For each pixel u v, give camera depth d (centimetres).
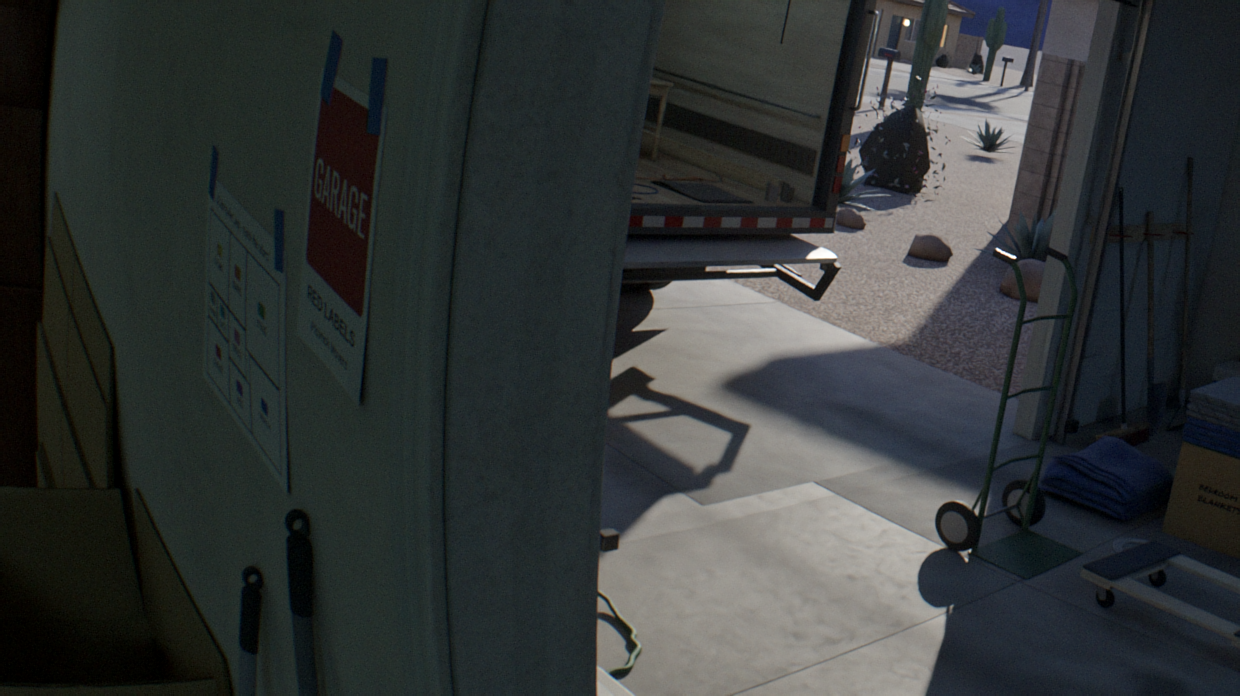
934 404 605.8
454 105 58.7
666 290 689.4
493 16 59.7
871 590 375.3
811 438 509.4
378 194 65.6
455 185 59.4
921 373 657.2
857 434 530.8
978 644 354.8
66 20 161.6
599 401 71.2
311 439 71.6
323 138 70.8
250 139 80.3
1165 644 382.7
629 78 69.5
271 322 76.0
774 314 703.3
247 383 79.5
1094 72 584.1
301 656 69.9
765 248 563.6
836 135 616.6
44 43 171.1
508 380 63.8
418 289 59.5
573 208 67.0
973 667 338.2
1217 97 694.6
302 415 72.5
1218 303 721.6
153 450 104.9
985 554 428.2
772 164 642.8
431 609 59.1
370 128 66.6
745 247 554.0
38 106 170.9
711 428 486.3
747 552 377.4
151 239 101.8
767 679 297.6
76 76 146.3
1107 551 459.0
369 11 68.2
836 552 398.4
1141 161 628.8
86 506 104.1
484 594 62.5
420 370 59.1
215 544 89.3
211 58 88.8
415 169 60.2
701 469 438.2
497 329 62.7
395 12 66.0
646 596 323.0
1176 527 490.2
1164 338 694.5
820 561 387.3
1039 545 449.0
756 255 546.8
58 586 94.1
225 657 91.6
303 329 71.5
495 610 63.3
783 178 638.1
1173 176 664.5
